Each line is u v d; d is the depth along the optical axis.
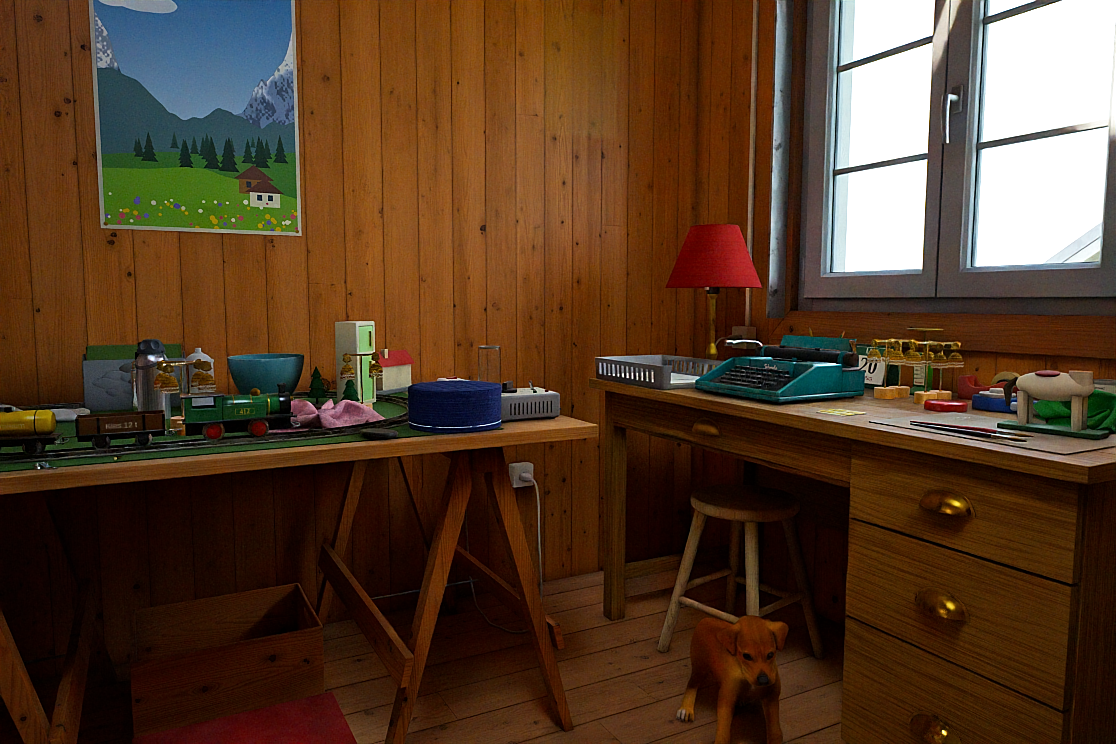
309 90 2.183
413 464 2.302
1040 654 1.191
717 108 2.730
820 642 2.111
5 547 1.933
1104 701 1.213
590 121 2.619
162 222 2.035
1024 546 1.206
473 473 2.523
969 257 1.947
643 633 2.274
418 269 2.377
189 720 1.680
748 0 2.570
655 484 2.879
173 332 2.071
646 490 2.861
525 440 1.562
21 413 1.249
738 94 2.632
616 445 2.311
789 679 1.998
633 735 1.740
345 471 2.323
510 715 1.823
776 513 1.967
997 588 1.248
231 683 1.715
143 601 2.092
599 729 1.764
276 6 2.122
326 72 2.201
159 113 2.011
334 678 2.000
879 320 2.147
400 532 2.422
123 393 1.848
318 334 2.251
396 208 2.329
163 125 2.017
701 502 2.045
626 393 2.147
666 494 2.907
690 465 2.950
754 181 2.583
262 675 1.746
